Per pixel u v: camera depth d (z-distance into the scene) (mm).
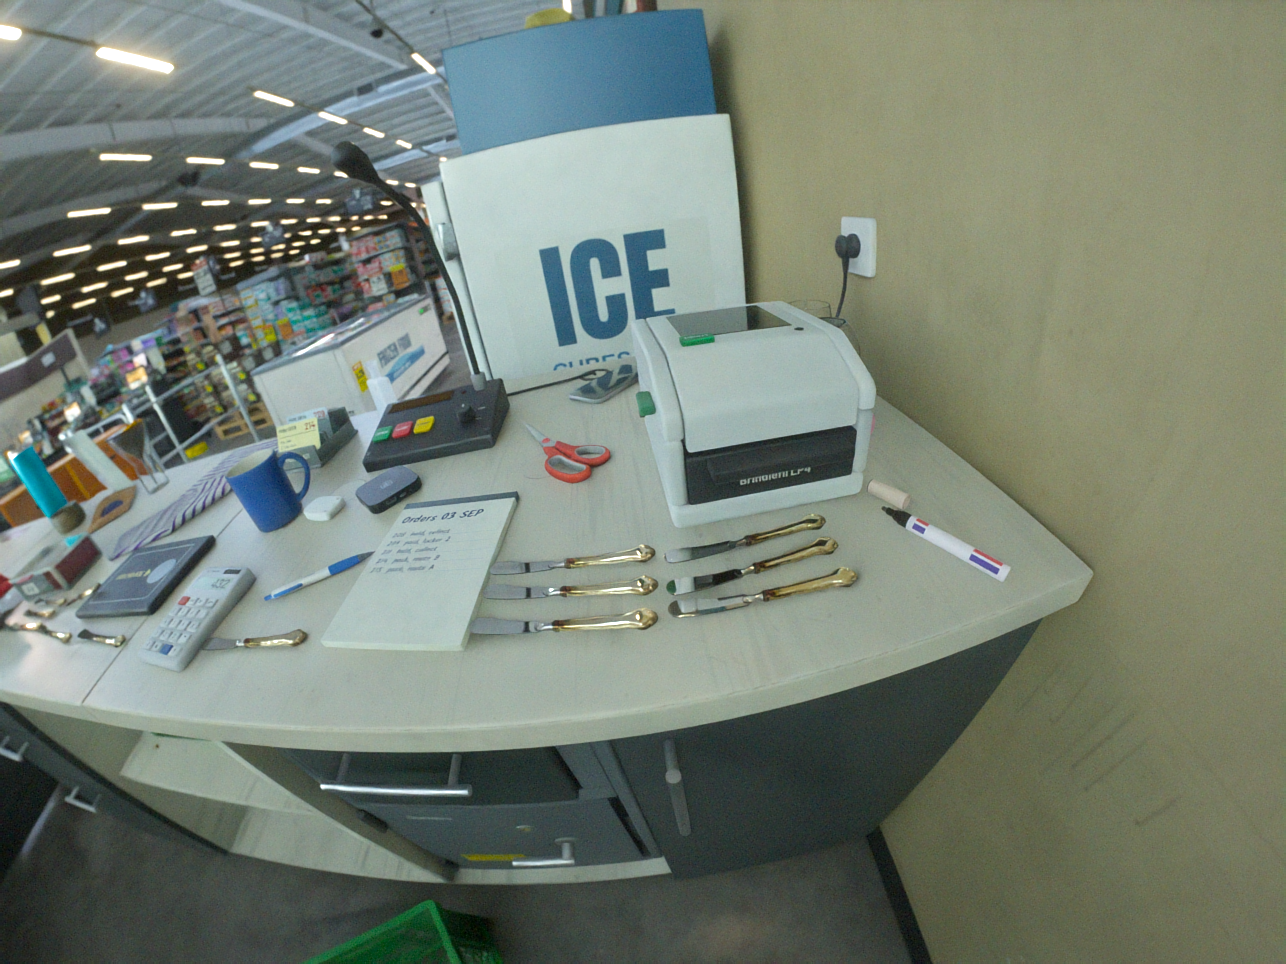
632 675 286
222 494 642
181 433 4650
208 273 4040
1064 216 245
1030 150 253
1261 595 132
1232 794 126
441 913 597
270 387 2688
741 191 980
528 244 926
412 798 458
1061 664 313
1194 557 183
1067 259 256
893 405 583
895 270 504
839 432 363
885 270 526
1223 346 148
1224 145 108
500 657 312
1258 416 132
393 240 6798
